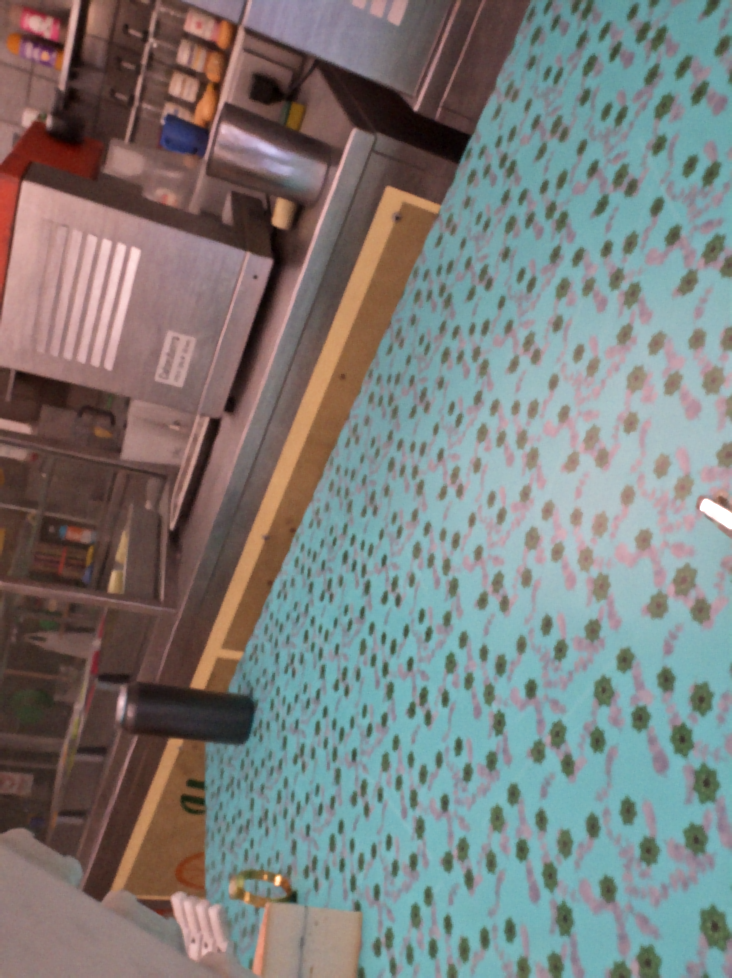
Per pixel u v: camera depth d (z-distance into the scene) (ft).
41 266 3.375
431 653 2.086
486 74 2.880
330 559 2.984
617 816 1.345
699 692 1.238
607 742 1.405
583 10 2.047
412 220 3.189
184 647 4.318
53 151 3.566
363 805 2.274
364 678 2.457
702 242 1.447
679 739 1.256
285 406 3.605
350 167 2.966
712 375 1.355
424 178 3.099
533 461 1.822
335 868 2.362
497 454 1.982
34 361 3.632
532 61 2.265
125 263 3.435
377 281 3.319
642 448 1.483
